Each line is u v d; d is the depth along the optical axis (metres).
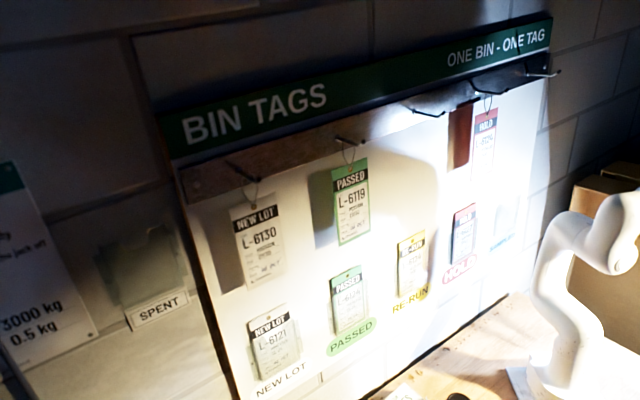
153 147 0.582
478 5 0.847
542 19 0.967
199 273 0.692
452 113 0.890
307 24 0.648
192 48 0.564
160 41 0.539
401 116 0.793
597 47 1.173
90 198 0.557
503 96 0.972
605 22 1.147
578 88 1.193
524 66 0.962
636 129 1.535
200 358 0.755
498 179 1.084
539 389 0.988
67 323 0.594
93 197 0.559
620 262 0.771
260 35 0.612
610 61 1.244
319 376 0.972
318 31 0.663
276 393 0.879
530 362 1.026
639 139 1.584
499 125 1.003
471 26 0.856
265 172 0.666
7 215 0.508
